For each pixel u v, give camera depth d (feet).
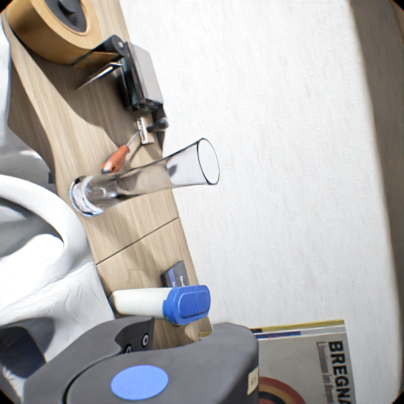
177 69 1.529
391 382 1.424
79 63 1.080
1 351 0.629
